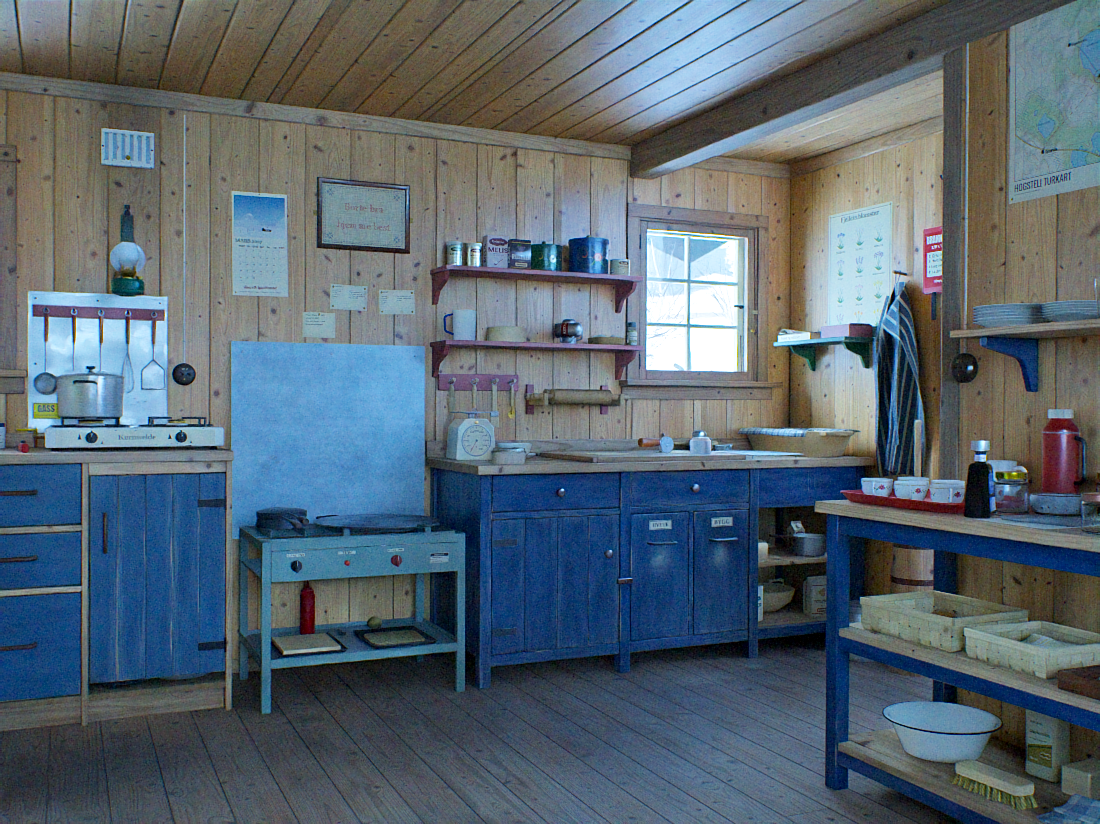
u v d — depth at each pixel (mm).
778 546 5052
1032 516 2497
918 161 4457
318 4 3158
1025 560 2350
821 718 3589
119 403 3685
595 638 4138
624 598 4186
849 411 4847
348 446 4316
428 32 3392
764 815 2734
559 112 4310
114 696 3500
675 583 4285
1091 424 2690
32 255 3864
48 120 3881
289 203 4240
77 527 3449
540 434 4698
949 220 3120
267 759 3148
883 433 4622
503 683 4022
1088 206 2699
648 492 4230
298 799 2830
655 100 4133
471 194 4556
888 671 4233
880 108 4228
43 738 3335
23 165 3849
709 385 4957
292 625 4259
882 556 4657
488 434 4307
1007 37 2933
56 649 3426
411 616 4462
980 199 3017
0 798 2827
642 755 3200
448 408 4466
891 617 2805
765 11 3197
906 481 2848
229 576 3646
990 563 2982
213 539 3622
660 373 4948
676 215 4957
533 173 4673
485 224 4584
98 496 3473
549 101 4152
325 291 4302
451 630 4264
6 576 3365
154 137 4031
